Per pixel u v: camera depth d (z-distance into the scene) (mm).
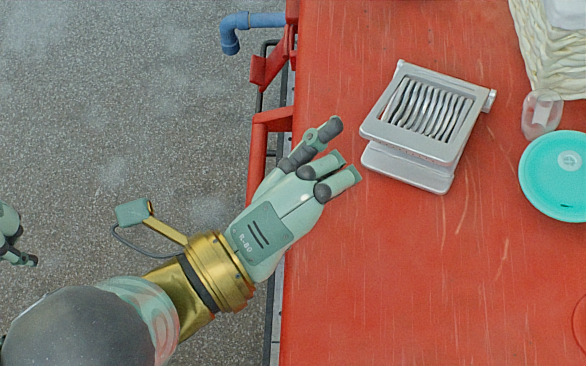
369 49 850
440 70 831
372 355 694
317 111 817
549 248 730
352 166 648
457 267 727
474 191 762
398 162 774
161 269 617
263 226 616
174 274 612
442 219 751
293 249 749
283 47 983
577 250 727
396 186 770
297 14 929
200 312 610
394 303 715
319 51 853
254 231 619
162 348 447
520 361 682
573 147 753
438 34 854
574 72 761
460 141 734
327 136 630
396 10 873
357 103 819
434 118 785
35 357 379
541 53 746
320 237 750
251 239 619
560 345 687
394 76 817
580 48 730
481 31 852
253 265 623
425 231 746
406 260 733
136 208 658
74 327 384
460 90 791
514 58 832
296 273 736
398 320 707
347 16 873
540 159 749
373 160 776
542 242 733
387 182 773
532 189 735
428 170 767
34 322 387
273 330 1298
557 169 743
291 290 730
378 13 873
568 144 755
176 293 612
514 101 807
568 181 736
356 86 829
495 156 779
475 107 772
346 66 842
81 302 395
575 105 800
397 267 731
